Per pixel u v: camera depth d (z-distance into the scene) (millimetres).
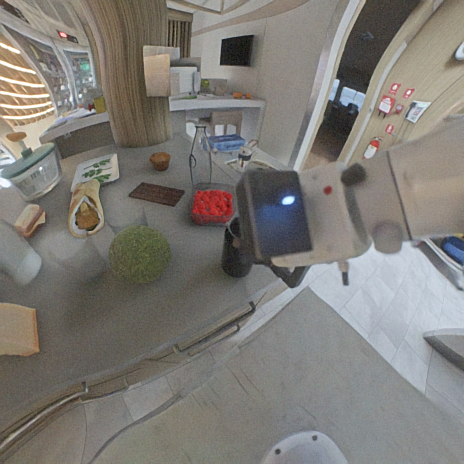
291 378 211
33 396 156
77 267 316
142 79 533
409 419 159
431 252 1650
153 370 585
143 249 244
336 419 163
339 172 130
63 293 275
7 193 486
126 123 641
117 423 612
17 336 164
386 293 1266
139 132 682
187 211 452
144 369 476
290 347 241
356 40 2108
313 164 2872
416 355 872
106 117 1285
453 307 1129
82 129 1406
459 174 55
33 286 269
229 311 313
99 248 353
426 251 1654
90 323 250
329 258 143
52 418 576
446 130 62
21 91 2255
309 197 153
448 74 1233
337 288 1294
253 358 229
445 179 59
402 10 1598
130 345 238
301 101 1578
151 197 474
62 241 355
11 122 2440
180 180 552
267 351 236
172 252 362
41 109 2668
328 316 275
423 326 1020
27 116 2480
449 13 1207
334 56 1086
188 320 273
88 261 328
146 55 441
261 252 113
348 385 197
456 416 693
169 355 481
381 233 95
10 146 2460
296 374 215
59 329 230
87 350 220
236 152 978
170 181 545
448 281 1340
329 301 1217
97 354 220
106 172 559
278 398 193
